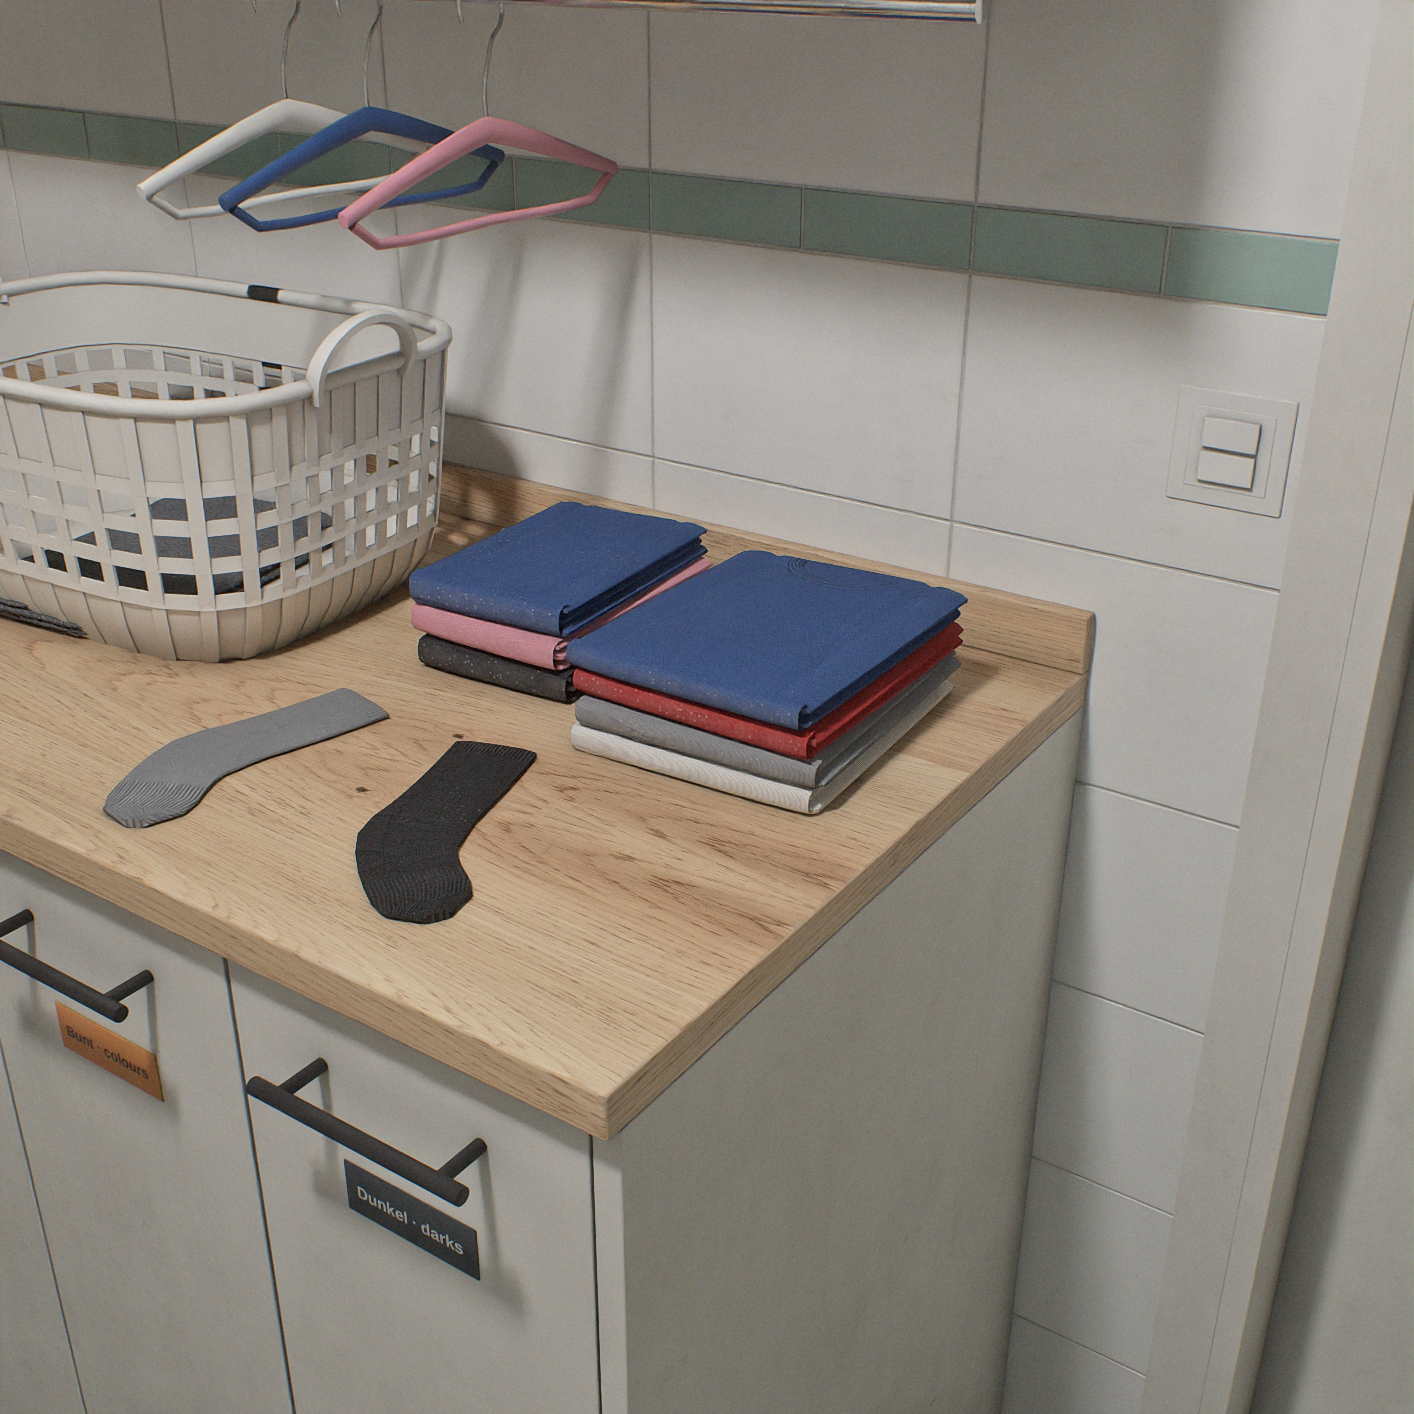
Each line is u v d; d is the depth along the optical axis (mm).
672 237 1383
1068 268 1197
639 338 1441
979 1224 1444
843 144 1262
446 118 1474
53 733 1200
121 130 1726
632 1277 913
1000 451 1282
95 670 1299
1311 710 1206
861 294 1301
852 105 1246
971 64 1182
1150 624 1263
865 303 1302
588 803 1109
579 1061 861
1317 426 1129
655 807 1104
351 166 1560
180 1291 1232
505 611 1234
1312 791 1229
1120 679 1295
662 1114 893
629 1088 855
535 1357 986
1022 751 1226
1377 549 1136
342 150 1559
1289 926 1281
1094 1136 1479
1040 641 1304
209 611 1263
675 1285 961
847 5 997
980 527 1318
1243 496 1183
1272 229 1106
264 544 1483
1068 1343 1591
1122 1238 1504
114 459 1210
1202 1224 1436
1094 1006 1426
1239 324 1142
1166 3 1092
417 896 992
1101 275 1185
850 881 1024
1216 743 1268
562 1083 852
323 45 1525
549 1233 930
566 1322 953
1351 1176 1476
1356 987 1405
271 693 1262
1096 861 1370
